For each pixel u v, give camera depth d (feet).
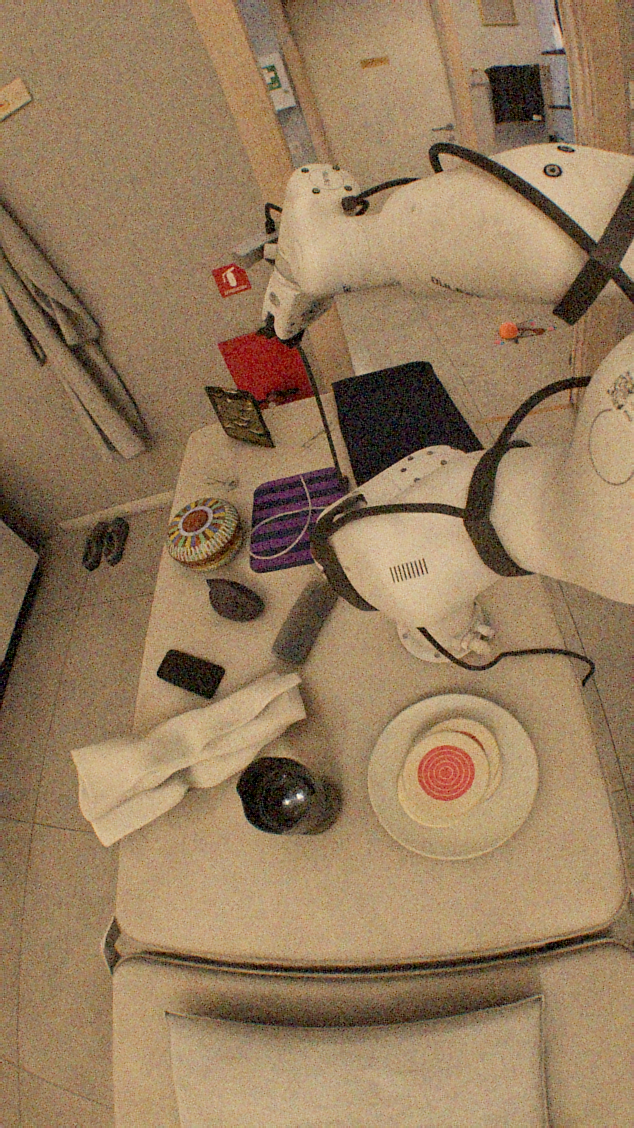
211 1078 0.890
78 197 3.261
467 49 5.405
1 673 5.292
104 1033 2.409
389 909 1.389
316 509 2.779
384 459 2.798
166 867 1.691
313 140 7.137
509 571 0.911
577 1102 0.649
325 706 2.004
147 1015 1.241
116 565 6.138
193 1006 1.259
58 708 4.882
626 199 0.421
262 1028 1.078
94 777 1.762
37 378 4.794
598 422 0.454
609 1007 0.877
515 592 2.082
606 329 4.382
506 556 0.872
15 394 4.927
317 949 1.361
